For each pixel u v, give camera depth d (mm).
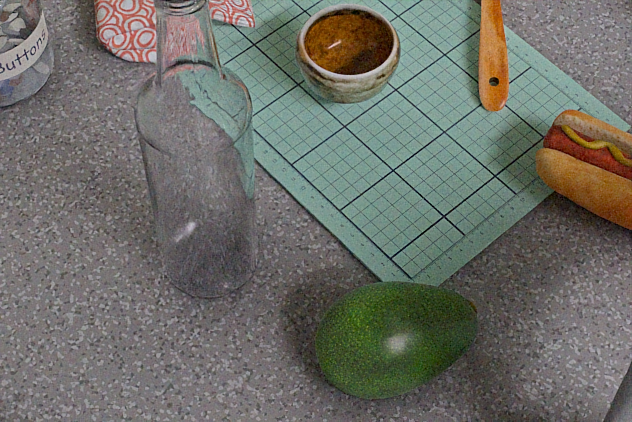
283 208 884
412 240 866
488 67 935
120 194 888
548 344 825
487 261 861
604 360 819
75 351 819
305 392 805
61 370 811
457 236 868
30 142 913
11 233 869
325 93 897
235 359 817
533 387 808
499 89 927
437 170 899
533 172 899
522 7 992
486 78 931
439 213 879
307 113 926
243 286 848
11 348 819
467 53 960
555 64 960
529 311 839
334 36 936
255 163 905
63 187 891
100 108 931
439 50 962
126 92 940
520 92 940
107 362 814
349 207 881
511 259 862
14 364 812
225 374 811
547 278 854
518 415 797
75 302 839
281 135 915
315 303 841
